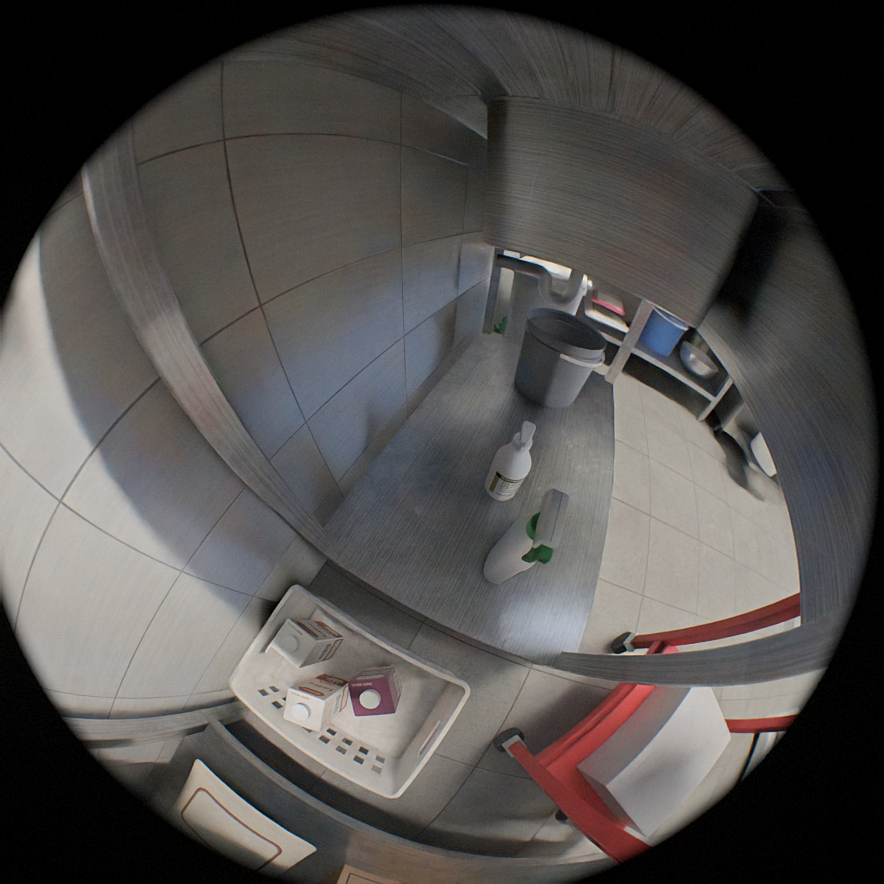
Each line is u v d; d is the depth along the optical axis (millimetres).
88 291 57
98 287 64
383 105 148
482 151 389
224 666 336
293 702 291
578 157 176
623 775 116
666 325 936
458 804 249
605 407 741
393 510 525
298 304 279
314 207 210
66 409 72
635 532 689
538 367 642
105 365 100
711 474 829
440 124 241
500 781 290
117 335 101
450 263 575
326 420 440
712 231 136
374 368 507
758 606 409
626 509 741
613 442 652
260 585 411
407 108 174
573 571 448
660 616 514
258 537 375
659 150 95
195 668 258
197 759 132
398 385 632
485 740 372
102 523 123
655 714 193
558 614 400
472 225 568
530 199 269
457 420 675
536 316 678
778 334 108
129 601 151
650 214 187
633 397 1110
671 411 1078
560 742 246
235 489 303
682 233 175
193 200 95
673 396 1171
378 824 195
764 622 118
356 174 219
